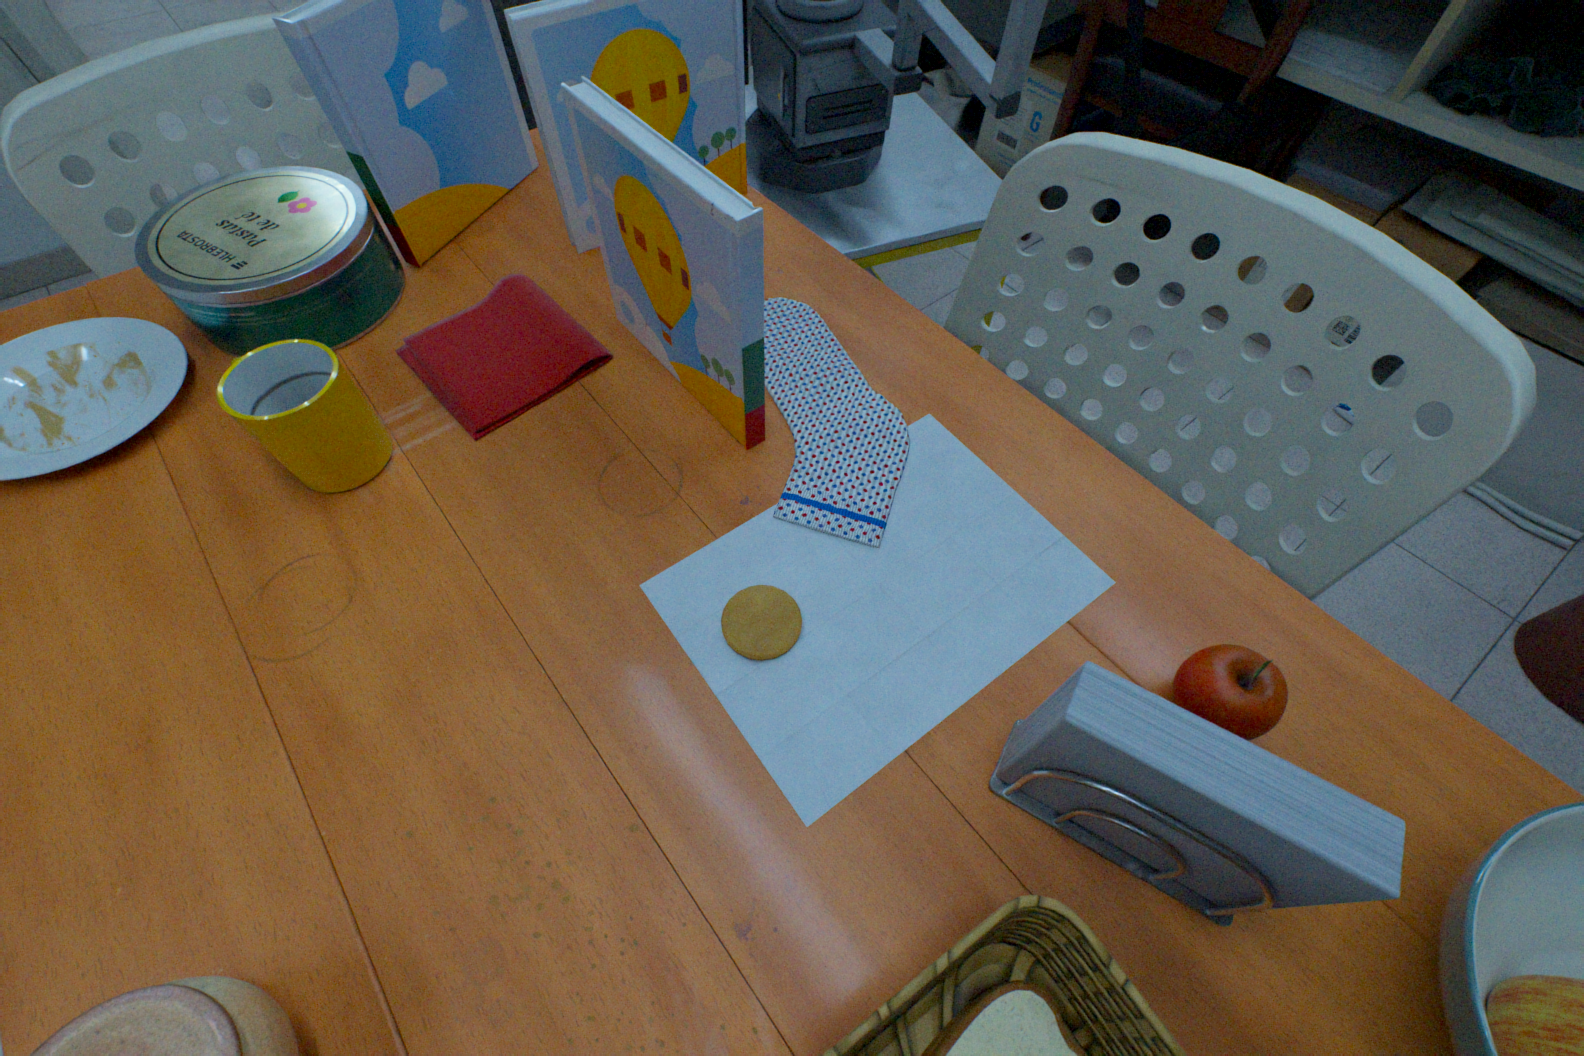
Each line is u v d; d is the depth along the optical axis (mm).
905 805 435
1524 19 1298
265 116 800
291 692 474
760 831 427
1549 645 1220
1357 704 471
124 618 504
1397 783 444
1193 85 1470
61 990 385
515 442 593
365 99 603
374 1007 379
